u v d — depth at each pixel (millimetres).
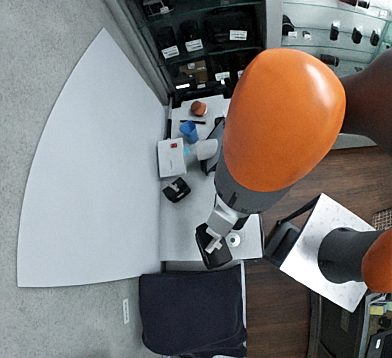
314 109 120
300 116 127
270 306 1343
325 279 554
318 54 952
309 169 171
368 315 477
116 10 508
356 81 147
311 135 132
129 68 645
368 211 1370
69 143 370
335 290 524
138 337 491
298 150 145
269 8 520
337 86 112
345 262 430
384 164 1451
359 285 493
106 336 358
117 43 583
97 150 463
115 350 364
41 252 259
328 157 1678
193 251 672
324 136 130
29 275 218
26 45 215
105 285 427
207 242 343
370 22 559
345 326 638
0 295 145
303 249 624
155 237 691
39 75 273
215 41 816
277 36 648
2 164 206
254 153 169
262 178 182
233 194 220
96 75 464
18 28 177
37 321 195
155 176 768
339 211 631
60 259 298
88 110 435
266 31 637
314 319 1083
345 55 890
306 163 155
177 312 508
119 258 477
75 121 390
